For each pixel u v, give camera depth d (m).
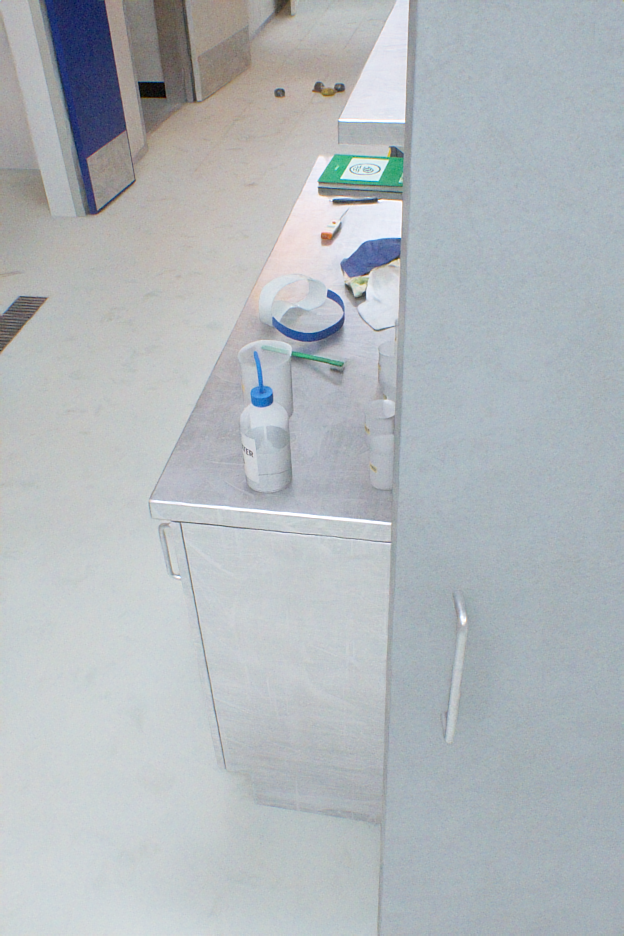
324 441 1.425
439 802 1.069
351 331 1.703
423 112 0.531
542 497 0.742
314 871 1.763
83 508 2.676
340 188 2.288
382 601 1.374
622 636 0.868
